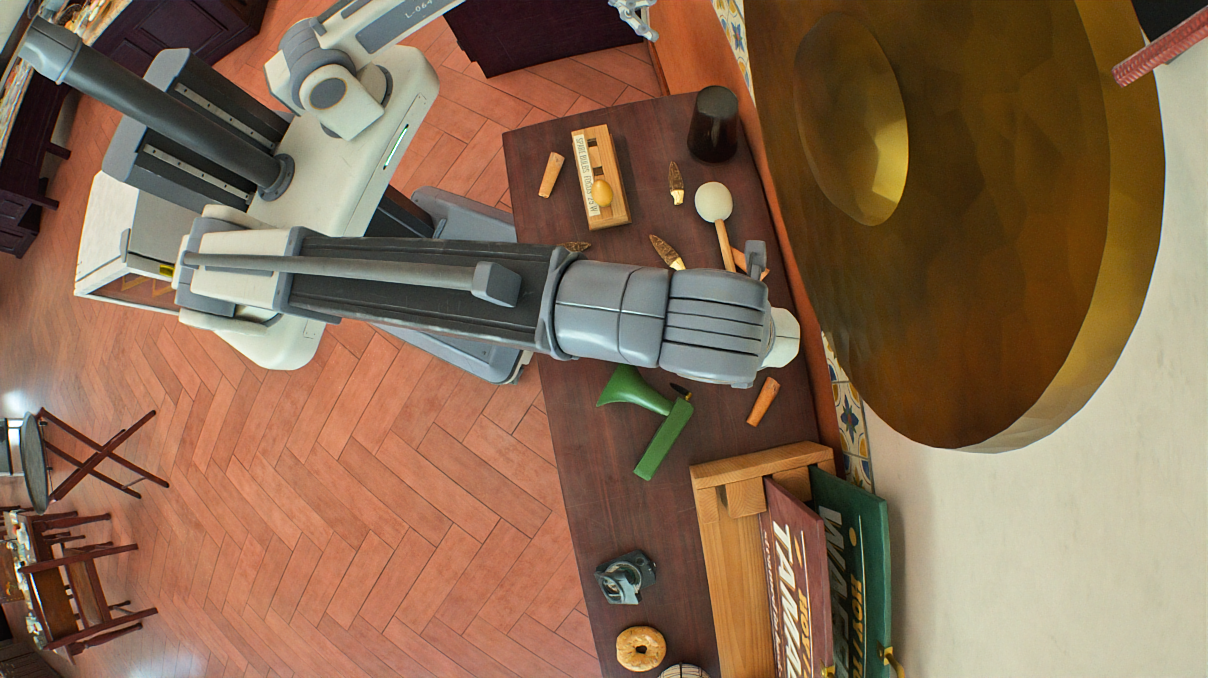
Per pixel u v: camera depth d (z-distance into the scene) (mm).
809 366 776
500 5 1355
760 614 742
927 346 179
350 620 1661
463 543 1629
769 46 263
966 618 323
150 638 1830
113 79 311
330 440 1719
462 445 1654
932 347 175
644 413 799
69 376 2068
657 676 760
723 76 850
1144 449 132
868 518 434
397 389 1698
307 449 1730
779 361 423
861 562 460
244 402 1788
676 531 779
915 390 196
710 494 652
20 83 1463
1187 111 67
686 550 774
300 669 1676
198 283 515
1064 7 53
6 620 2455
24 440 1109
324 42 537
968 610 321
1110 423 163
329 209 699
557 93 1714
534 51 1646
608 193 732
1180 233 94
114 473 1920
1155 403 125
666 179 823
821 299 304
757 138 765
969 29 94
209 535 1780
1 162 1451
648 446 743
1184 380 102
